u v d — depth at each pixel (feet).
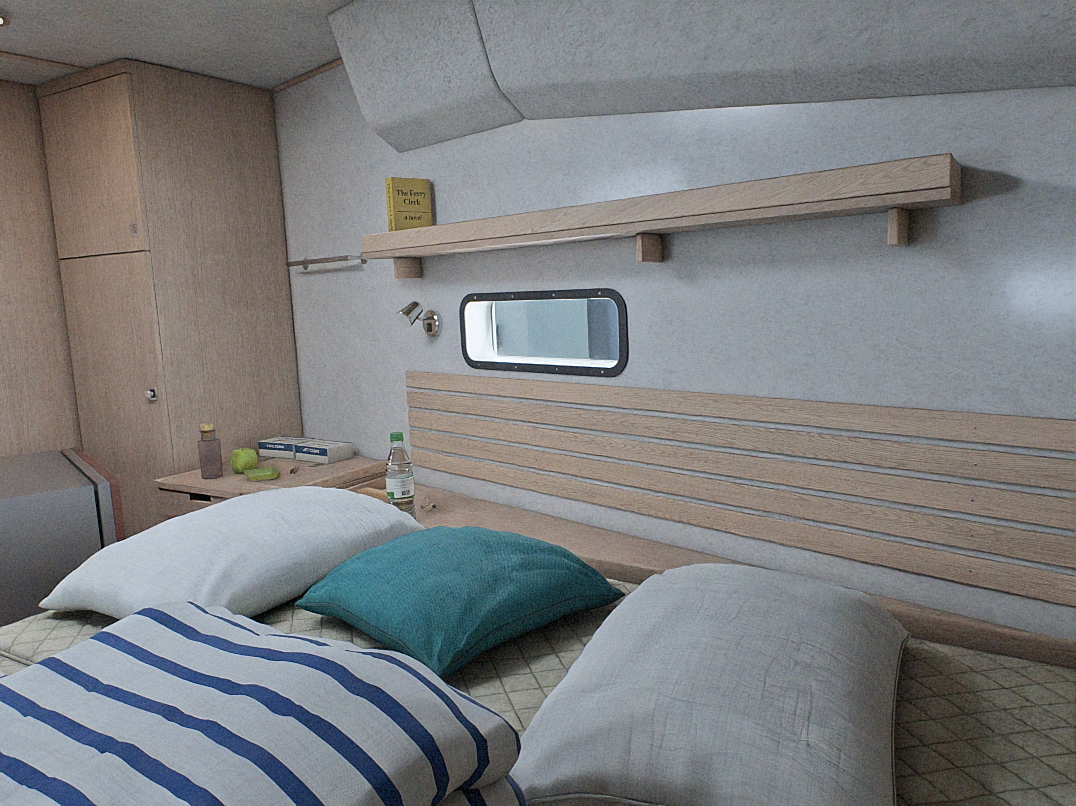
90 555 6.041
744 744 2.449
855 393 4.513
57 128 7.991
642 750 2.527
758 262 4.837
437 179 6.909
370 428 8.199
